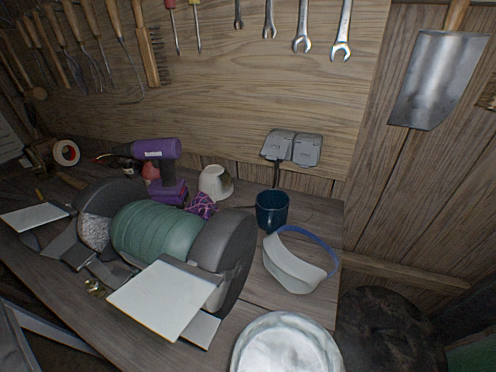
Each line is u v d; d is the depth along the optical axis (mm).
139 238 290
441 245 623
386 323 610
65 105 872
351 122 466
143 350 304
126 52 528
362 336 587
